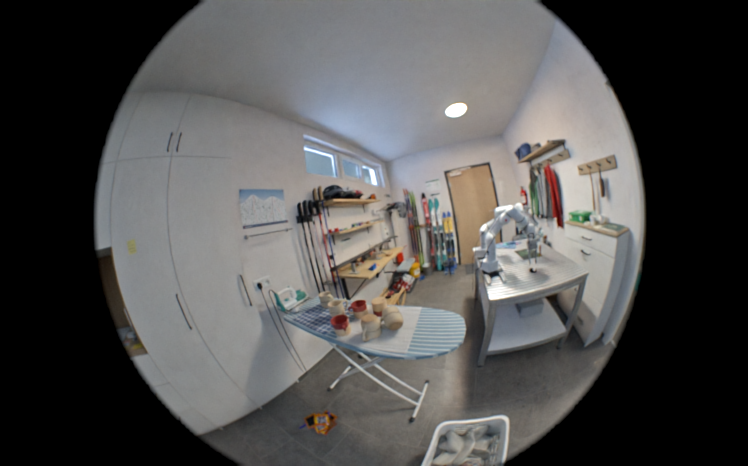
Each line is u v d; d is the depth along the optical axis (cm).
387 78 107.3
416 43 65.2
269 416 37.5
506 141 217.2
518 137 165.2
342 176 222.7
